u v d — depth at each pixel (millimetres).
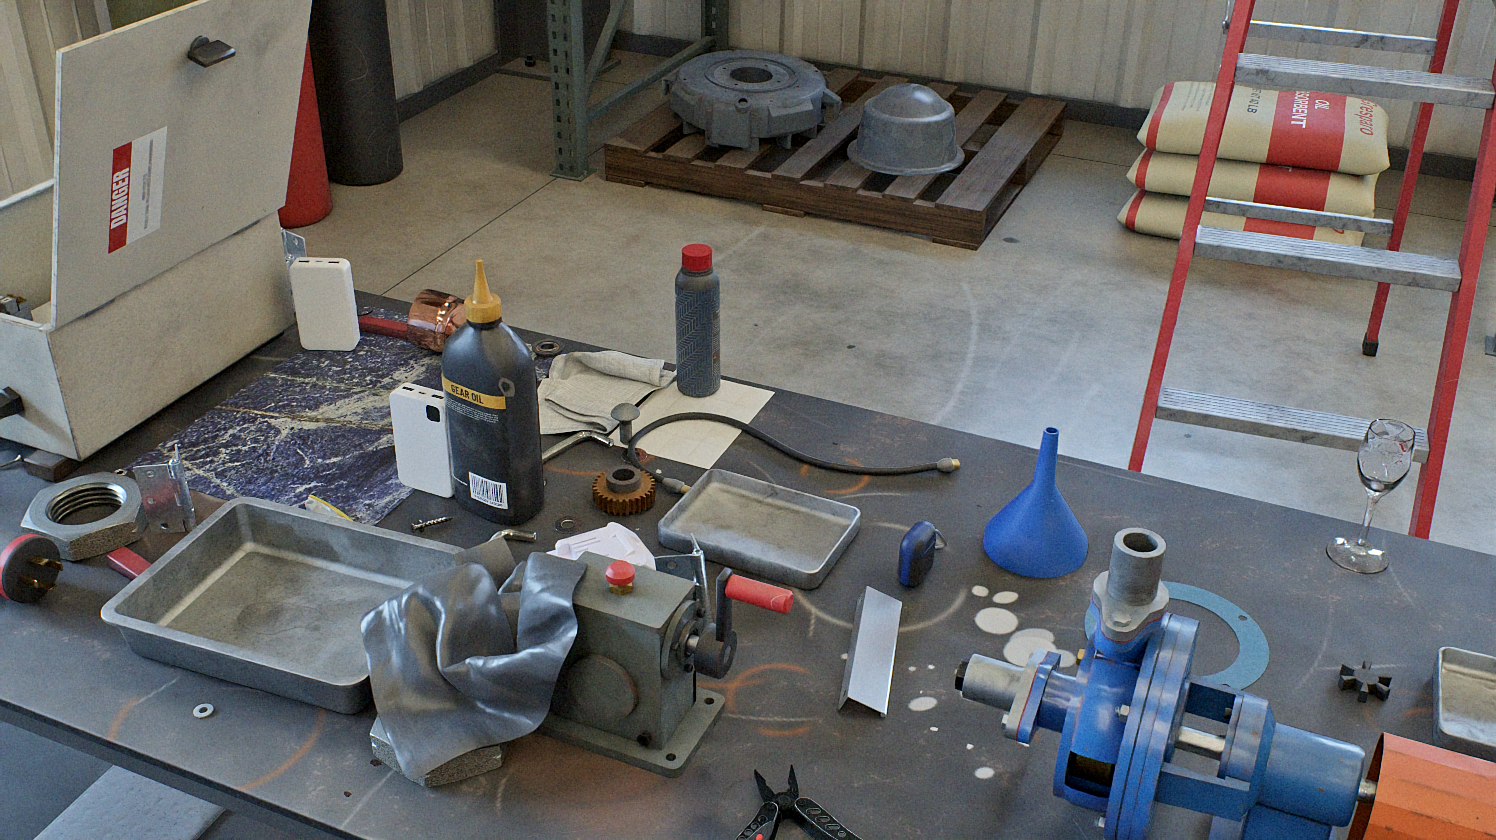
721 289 3861
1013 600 1369
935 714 1235
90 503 1468
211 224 1576
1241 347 3631
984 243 4138
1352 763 973
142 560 1379
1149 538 977
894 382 3454
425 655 1188
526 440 1417
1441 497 3075
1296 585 1395
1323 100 4054
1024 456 1583
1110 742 982
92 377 1496
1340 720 1237
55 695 1238
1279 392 3442
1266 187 3985
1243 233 2719
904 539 1358
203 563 1361
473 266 3957
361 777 1163
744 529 1452
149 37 1337
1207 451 3215
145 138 1403
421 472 1493
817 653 1300
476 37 5231
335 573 1381
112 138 1360
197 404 1648
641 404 1662
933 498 1511
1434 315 3798
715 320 1634
